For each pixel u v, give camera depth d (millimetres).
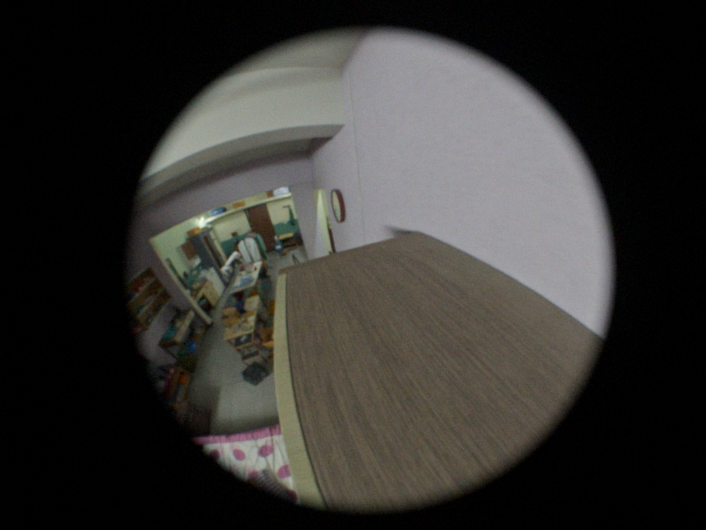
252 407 1332
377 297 204
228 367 1774
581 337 86
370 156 504
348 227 1075
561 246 122
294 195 2397
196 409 882
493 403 78
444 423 76
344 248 1408
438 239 361
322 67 359
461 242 299
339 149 759
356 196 759
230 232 4643
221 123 331
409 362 125
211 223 3994
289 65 296
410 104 250
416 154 316
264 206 4884
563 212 108
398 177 414
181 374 1331
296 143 1497
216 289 3264
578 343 83
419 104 231
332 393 105
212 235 3427
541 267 157
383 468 55
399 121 308
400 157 370
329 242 3182
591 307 88
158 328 1319
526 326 128
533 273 171
